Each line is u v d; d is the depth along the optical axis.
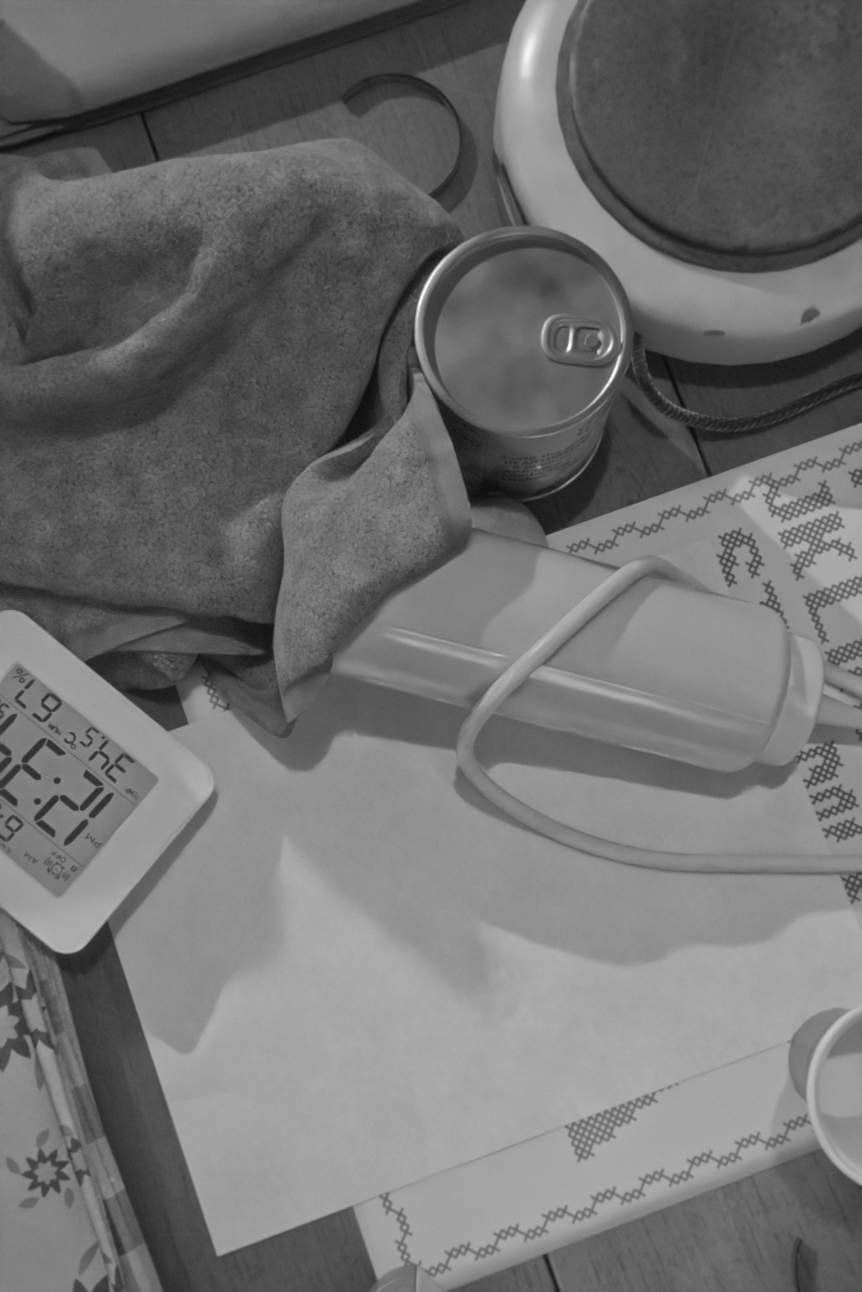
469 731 0.643
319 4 0.741
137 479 0.662
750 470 0.731
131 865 0.673
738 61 0.676
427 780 0.711
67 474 0.663
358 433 0.700
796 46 0.675
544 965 0.700
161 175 0.595
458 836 0.708
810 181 0.667
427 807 0.709
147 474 0.662
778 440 0.733
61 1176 0.660
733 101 0.673
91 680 0.683
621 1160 0.690
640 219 0.671
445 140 0.751
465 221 0.746
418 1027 0.697
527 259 0.633
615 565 0.724
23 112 0.734
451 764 0.712
